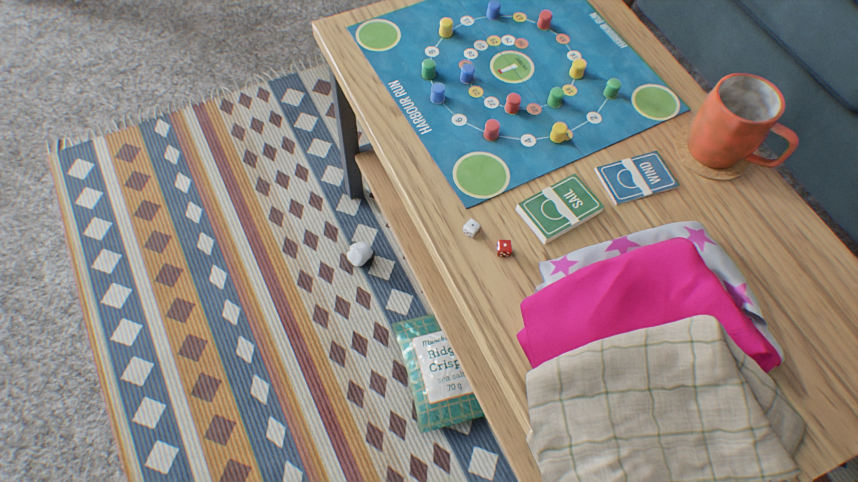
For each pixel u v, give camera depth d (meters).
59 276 1.167
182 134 1.334
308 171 1.293
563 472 0.591
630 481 0.568
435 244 0.720
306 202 1.255
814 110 1.079
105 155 1.302
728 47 1.200
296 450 1.016
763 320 0.647
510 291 0.693
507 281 0.699
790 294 0.699
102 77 1.415
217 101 1.386
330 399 1.059
